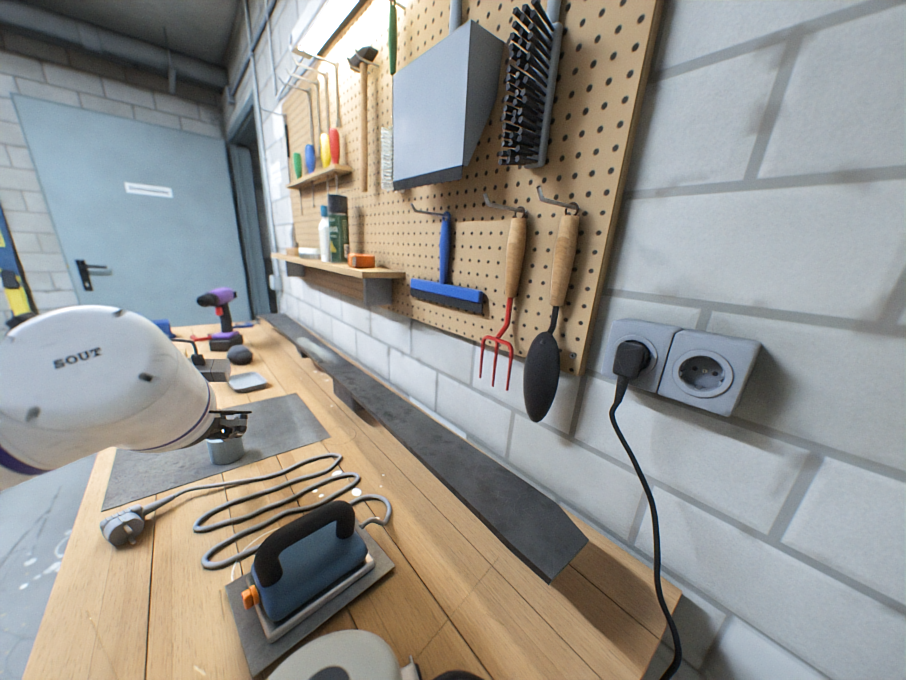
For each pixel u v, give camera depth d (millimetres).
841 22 265
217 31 1854
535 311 521
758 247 324
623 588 416
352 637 241
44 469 240
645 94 376
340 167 906
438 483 583
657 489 440
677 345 358
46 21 1609
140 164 2160
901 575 289
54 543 1345
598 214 420
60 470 1750
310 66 1083
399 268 821
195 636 339
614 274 436
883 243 267
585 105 410
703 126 341
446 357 764
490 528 381
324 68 959
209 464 593
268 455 628
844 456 303
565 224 430
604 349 464
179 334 1361
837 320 293
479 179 566
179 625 348
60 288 2179
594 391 487
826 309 297
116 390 229
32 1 1698
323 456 631
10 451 217
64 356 226
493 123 523
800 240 302
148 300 2379
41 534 1380
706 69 332
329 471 597
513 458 646
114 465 576
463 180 596
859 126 266
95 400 223
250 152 2622
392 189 731
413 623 363
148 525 464
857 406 292
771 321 326
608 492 497
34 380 215
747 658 391
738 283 341
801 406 320
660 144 373
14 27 1710
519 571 430
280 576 355
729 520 382
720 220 343
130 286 2297
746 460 360
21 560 1268
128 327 247
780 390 329
